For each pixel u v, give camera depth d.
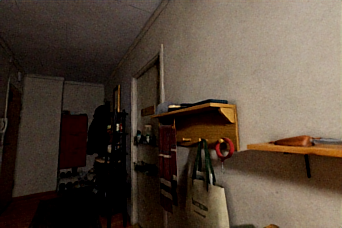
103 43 2.336
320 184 0.567
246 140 0.807
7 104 2.489
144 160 2.043
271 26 0.728
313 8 0.605
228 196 0.883
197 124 1.097
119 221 2.222
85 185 3.601
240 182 0.825
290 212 0.638
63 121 3.649
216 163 0.965
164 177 1.175
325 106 0.563
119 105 2.911
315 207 0.576
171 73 1.450
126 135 2.518
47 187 3.332
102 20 1.857
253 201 0.764
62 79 3.697
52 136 3.480
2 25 1.902
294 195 0.629
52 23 1.885
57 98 3.613
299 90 0.628
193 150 1.149
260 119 0.752
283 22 0.688
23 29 1.980
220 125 0.929
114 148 2.159
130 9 1.705
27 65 2.995
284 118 0.668
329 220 0.545
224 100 0.848
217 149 0.886
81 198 3.036
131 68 2.451
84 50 2.515
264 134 0.734
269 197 0.705
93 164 4.003
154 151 1.814
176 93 1.367
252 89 0.792
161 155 1.239
